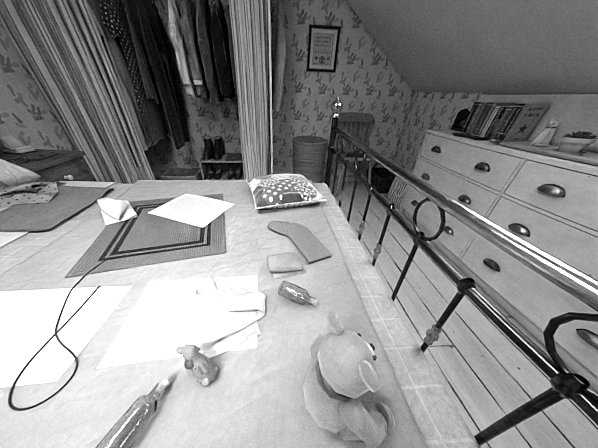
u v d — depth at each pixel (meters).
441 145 1.647
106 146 1.902
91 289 0.563
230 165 2.600
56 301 0.533
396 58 2.142
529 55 1.223
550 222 1.045
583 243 0.952
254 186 1.020
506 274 1.225
